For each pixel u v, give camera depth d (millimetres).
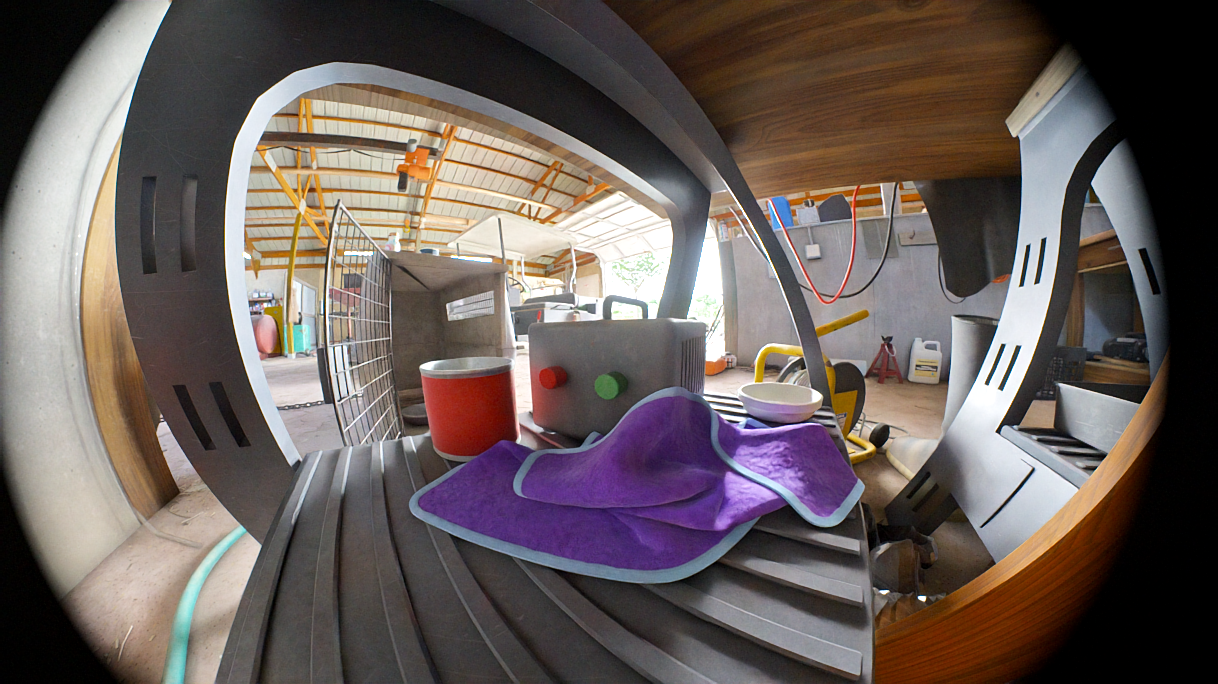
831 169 300
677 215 380
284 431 130
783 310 1455
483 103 143
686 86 212
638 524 107
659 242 5333
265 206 2496
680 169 332
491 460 181
